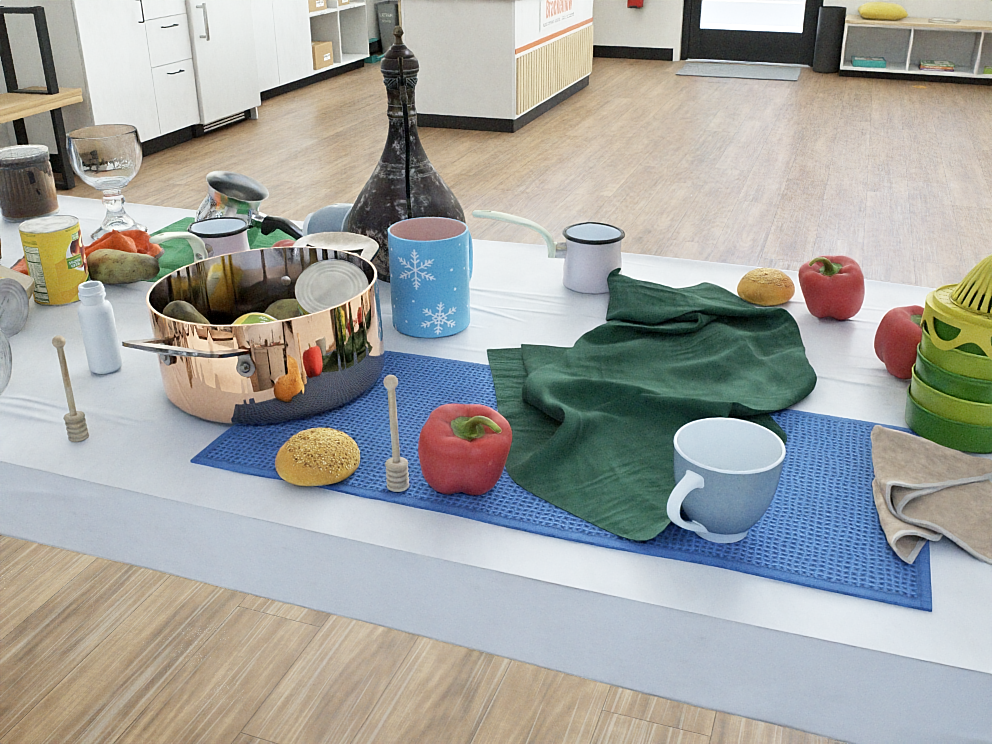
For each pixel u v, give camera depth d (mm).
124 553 922
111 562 2042
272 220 1450
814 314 1211
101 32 4733
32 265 1268
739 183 4662
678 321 1206
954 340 888
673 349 1141
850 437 951
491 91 5619
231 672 1749
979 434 911
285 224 1447
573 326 1209
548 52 6026
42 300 1287
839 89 6923
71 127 4846
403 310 1174
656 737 1604
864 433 958
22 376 1098
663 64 7956
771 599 739
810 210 4260
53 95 4497
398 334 1192
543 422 983
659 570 773
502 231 4022
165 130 5301
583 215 4212
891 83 7154
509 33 5442
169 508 876
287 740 1605
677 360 1115
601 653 771
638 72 7598
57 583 1979
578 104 6443
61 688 1712
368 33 8429
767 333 1146
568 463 911
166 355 970
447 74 5666
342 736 1613
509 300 1288
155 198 4534
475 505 853
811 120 5962
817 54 7550
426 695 1696
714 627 726
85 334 1077
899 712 699
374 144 5458
